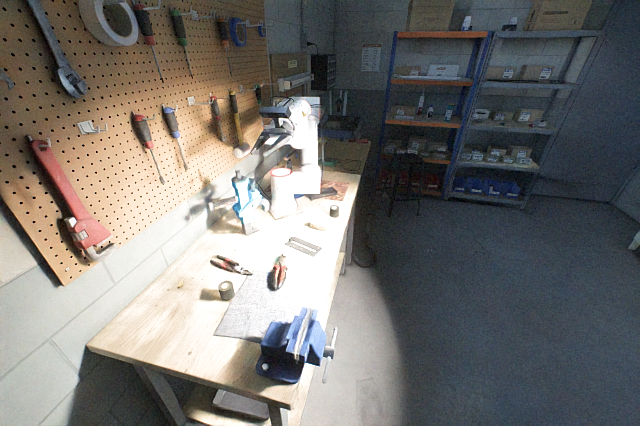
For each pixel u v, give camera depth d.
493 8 2.790
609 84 2.877
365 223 3.009
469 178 3.561
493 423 1.423
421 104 3.311
